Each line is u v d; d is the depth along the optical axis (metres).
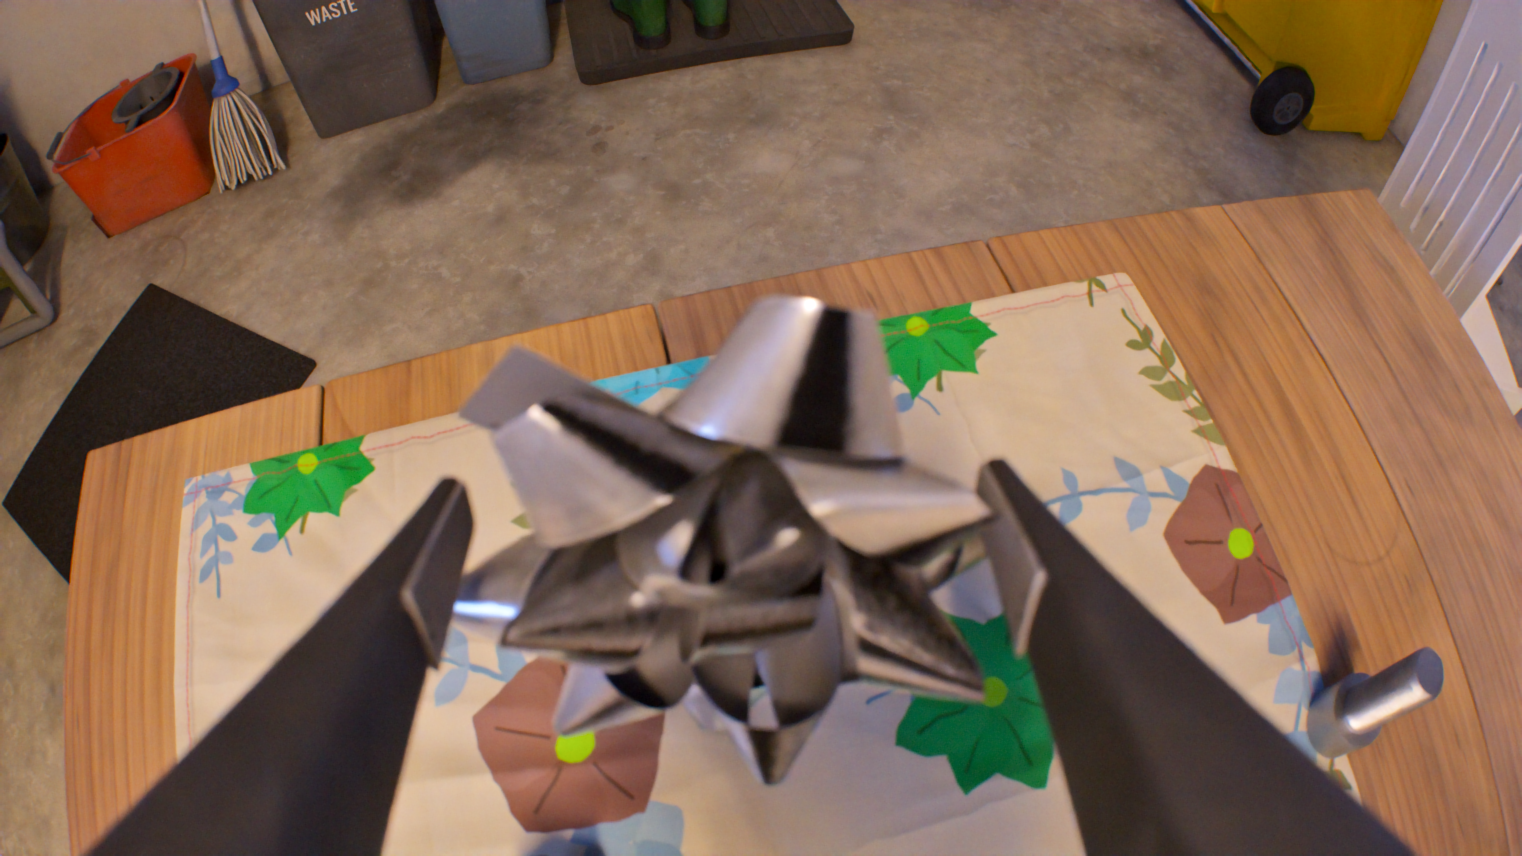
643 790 0.254
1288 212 0.387
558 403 0.105
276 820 0.065
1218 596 0.276
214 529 0.309
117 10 1.444
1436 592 0.265
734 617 0.122
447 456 0.324
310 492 0.318
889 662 0.117
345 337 1.348
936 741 0.258
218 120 1.463
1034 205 1.444
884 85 1.646
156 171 1.484
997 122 1.576
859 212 1.441
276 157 1.562
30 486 1.202
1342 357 0.333
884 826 0.243
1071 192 1.463
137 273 1.497
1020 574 0.105
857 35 1.756
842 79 1.660
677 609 0.142
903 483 0.106
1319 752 0.234
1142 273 0.363
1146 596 0.279
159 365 1.336
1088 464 0.310
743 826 0.246
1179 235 0.376
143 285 1.473
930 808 0.245
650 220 1.450
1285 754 0.063
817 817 0.247
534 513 0.114
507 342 0.354
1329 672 0.253
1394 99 1.470
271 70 1.791
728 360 0.108
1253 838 0.055
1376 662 0.252
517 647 0.109
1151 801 0.066
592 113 1.630
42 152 1.653
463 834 0.245
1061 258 0.368
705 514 0.124
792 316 0.104
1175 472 0.305
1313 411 0.317
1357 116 1.520
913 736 0.259
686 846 0.243
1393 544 0.278
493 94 1.695
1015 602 0.107
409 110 1.677
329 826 0.071
